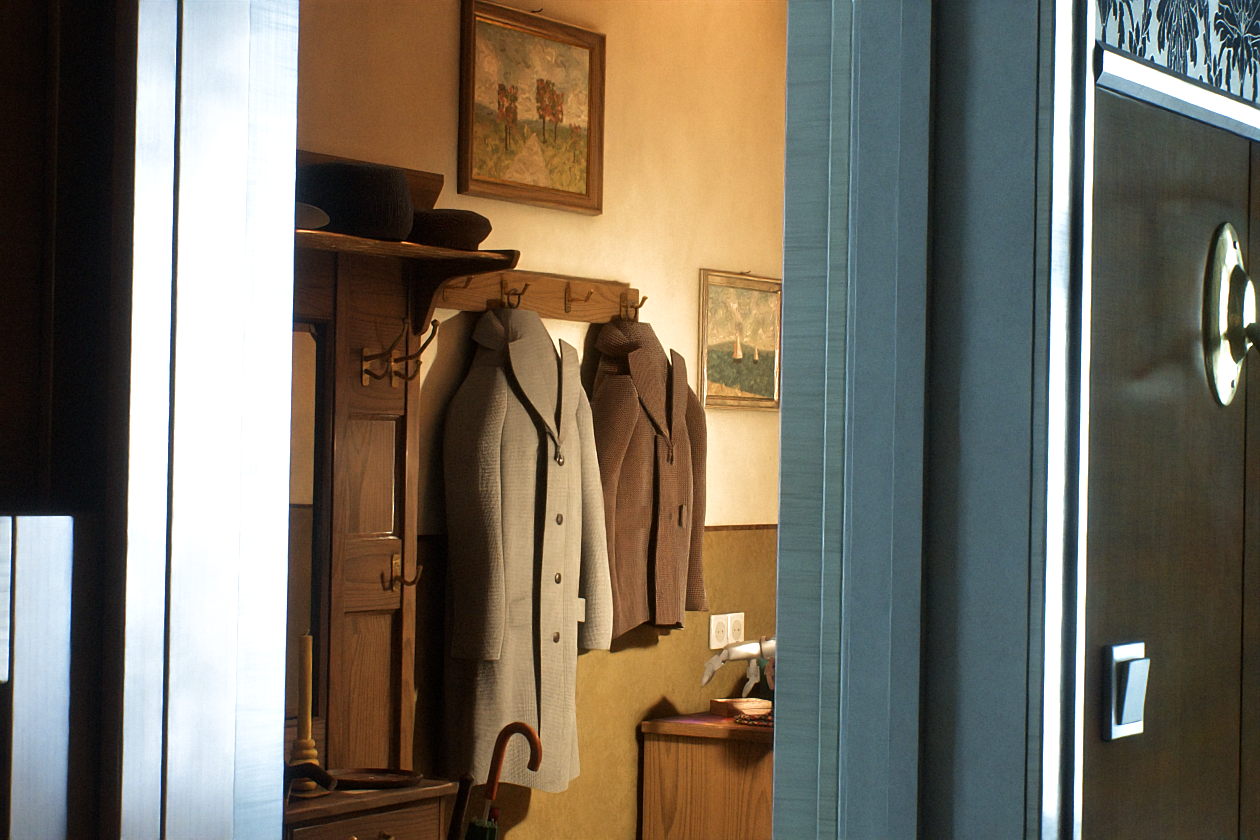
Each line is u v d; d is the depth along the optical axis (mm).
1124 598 2335
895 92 2256
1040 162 2190
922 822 2229
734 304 6732
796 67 2478
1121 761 2333
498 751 5225
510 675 5596
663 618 6108
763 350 6871
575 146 6069
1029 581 2188
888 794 2234
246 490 1289
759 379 6854
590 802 6164
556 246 6012
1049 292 2185
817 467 2459
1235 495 2600
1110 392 2300
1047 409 2184
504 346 5636
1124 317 2328
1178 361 2451
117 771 1135
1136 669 2310
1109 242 2294
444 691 5598
